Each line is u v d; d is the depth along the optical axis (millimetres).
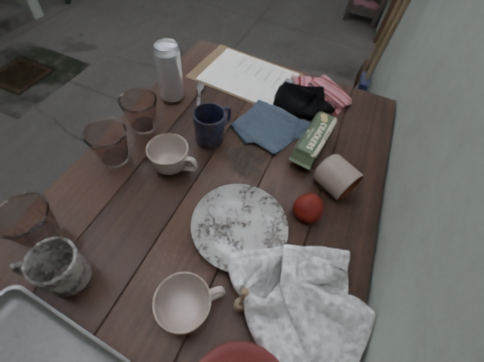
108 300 501
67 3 2560
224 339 479
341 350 462
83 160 671
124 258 545
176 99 796
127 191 632
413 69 874
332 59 2356
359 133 793
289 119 775
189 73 891
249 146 735
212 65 924
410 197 542
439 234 403
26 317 474
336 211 640
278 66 948
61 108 1800
